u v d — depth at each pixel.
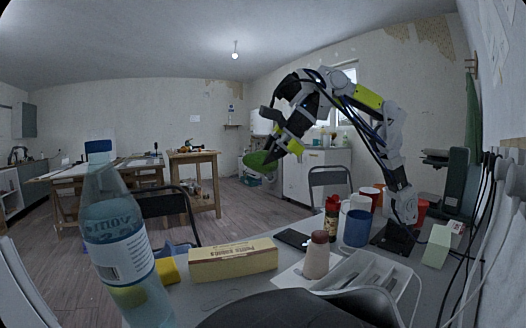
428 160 0.590
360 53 2.036
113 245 0.149
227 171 4.747
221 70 3.601
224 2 1.422
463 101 1.116
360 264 0.386
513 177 0.078
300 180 2.528
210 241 1.743
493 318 0.080
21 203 1.333
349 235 0.471
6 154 1.229
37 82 1.613
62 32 0.952
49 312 0.198
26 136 1.669
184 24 1.727
